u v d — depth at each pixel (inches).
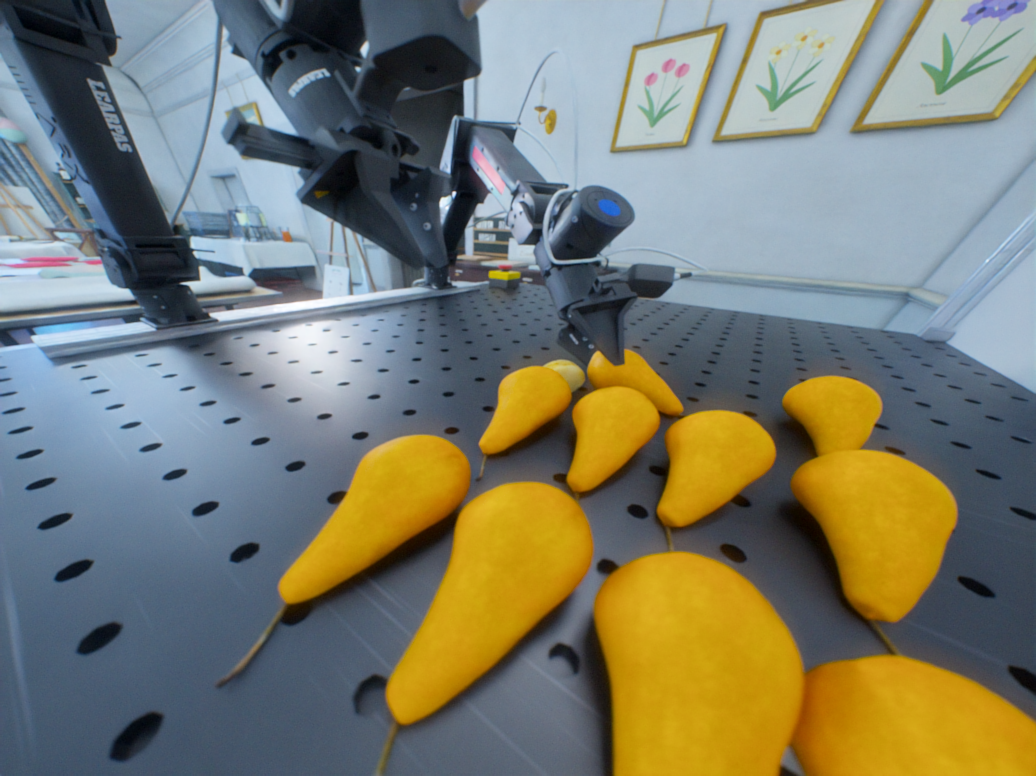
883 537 6.14
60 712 4.37
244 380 13.65
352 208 8.59
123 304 37.00
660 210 75.31
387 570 6.36
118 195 13.72
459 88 133.56
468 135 17.89
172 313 17.53
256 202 171.87
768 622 4.00
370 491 6.13
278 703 4.54
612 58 67.08
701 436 8.17
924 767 3.00
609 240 12.58
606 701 4.70
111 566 6.22
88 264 64.92
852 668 3.90
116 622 5.38
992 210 50.48
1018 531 7.86
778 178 62.39
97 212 14.09
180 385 13.02
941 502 6.26
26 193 127.30
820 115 55.37
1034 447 11.30
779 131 58.85
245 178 166.35
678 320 26.76
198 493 7.95
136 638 5.17
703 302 79.66
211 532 6.97
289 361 15.70
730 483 7.44
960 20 44.92
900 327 58.38
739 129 61.56
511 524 5.15
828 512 6.99
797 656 3.94
